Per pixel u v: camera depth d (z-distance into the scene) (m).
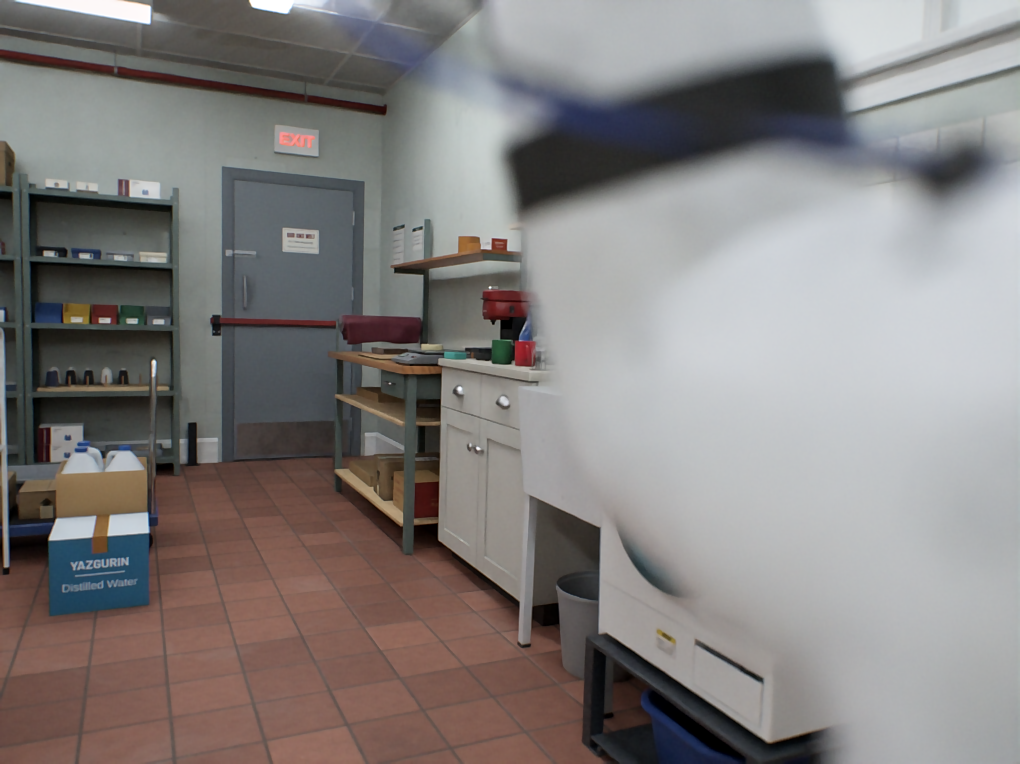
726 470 0.172
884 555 0.125
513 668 2.438
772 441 0.157
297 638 2.616
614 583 1.922
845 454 0.136
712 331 0.194
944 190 0.151
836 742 0.152
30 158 5.043
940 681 0.114
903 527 0.122
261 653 2.492
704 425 0.183
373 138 5.971
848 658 0.138
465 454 3.259
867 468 0.130
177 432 5.148
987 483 0.109
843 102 0.247
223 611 2.834
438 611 2.897
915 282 0.139
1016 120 1.680
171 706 2.142
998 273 0.123
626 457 0.241
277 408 5.839
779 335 0.167
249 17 4.490
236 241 5.617
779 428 0.155
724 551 0.177
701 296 0.212
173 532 3.834
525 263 0.288
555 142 0.247
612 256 0.245
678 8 0.228
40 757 1.877
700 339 0.198
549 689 2.305
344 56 5.111
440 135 4.854
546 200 0.257
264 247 5.702
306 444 5.953
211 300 5.579
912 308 0.135
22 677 2.282
